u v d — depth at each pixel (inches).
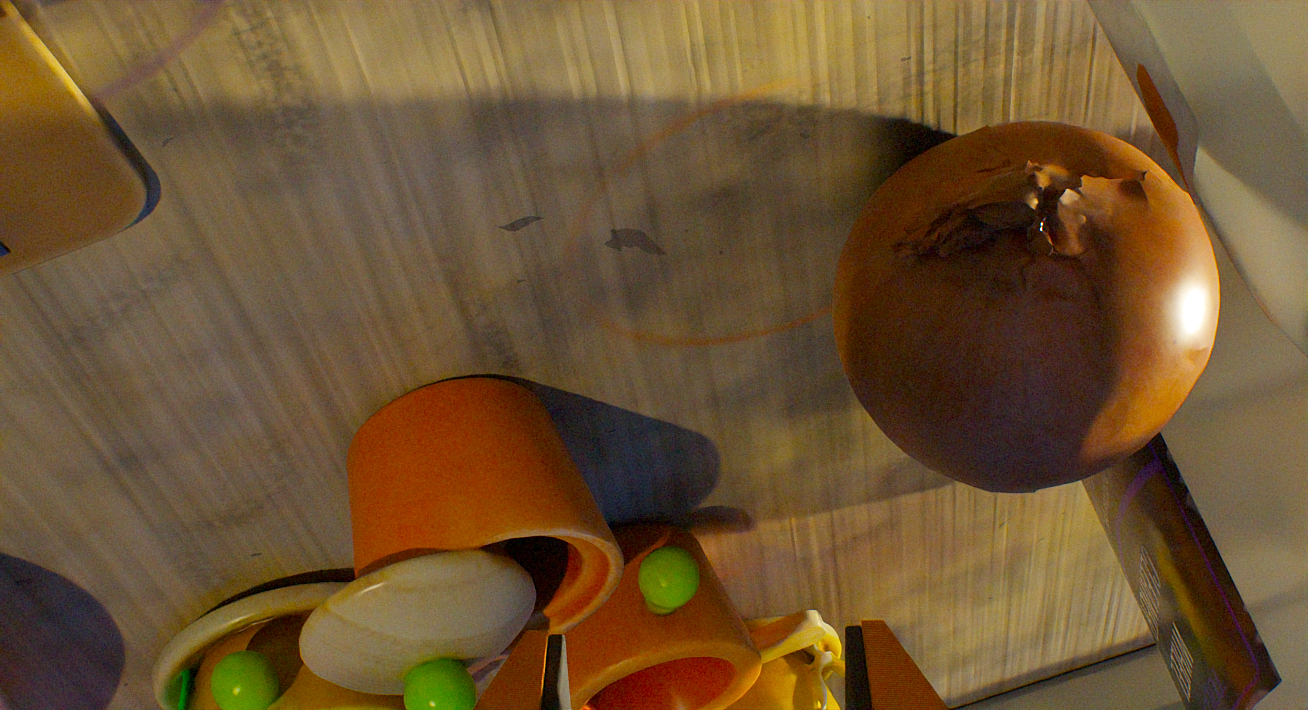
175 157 14.06
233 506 18.08
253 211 14.78
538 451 16.96
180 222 14.65
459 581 16.04
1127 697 27.38
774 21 14.69
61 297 14.97
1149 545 18.34
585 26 14.15
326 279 15.71
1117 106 16.84
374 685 16.50
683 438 19.38
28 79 12.86
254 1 13.05
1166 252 14.94
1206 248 15.37
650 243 16.55
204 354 16.06
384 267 15.79
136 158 13.96
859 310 15.40
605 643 19.56
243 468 17.61
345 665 16.28
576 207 15.86
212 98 13.68
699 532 21.13
